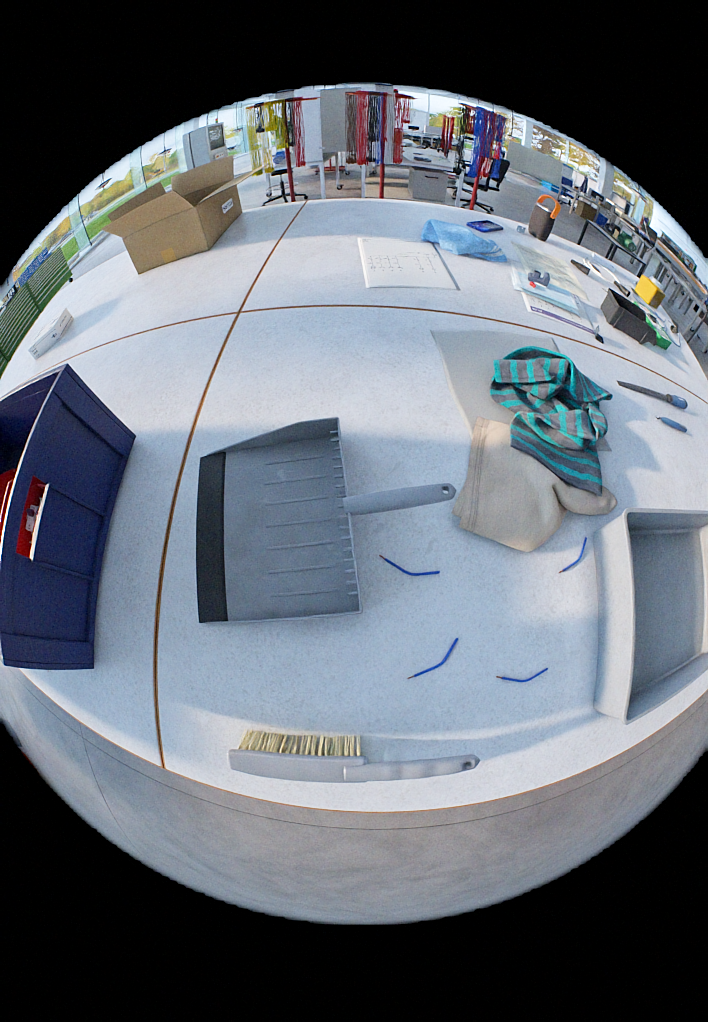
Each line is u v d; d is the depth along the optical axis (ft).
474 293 1.933
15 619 0.606
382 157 4.427
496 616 1.235
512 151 10.584
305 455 1.461
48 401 0.789
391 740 1.067
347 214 2.495
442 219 2.499
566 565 1.299
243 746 1.004
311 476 1.423
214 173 1.968
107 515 1.302
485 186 6.884
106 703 1.035
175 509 1.388
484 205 8.417
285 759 0.875
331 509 1.378
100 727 0.972
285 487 1.409
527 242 2.439
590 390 1.531
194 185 2.045
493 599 1.259
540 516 1.305
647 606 1.192
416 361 1.670
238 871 2.090
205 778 0.956
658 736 2.751
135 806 2.435
